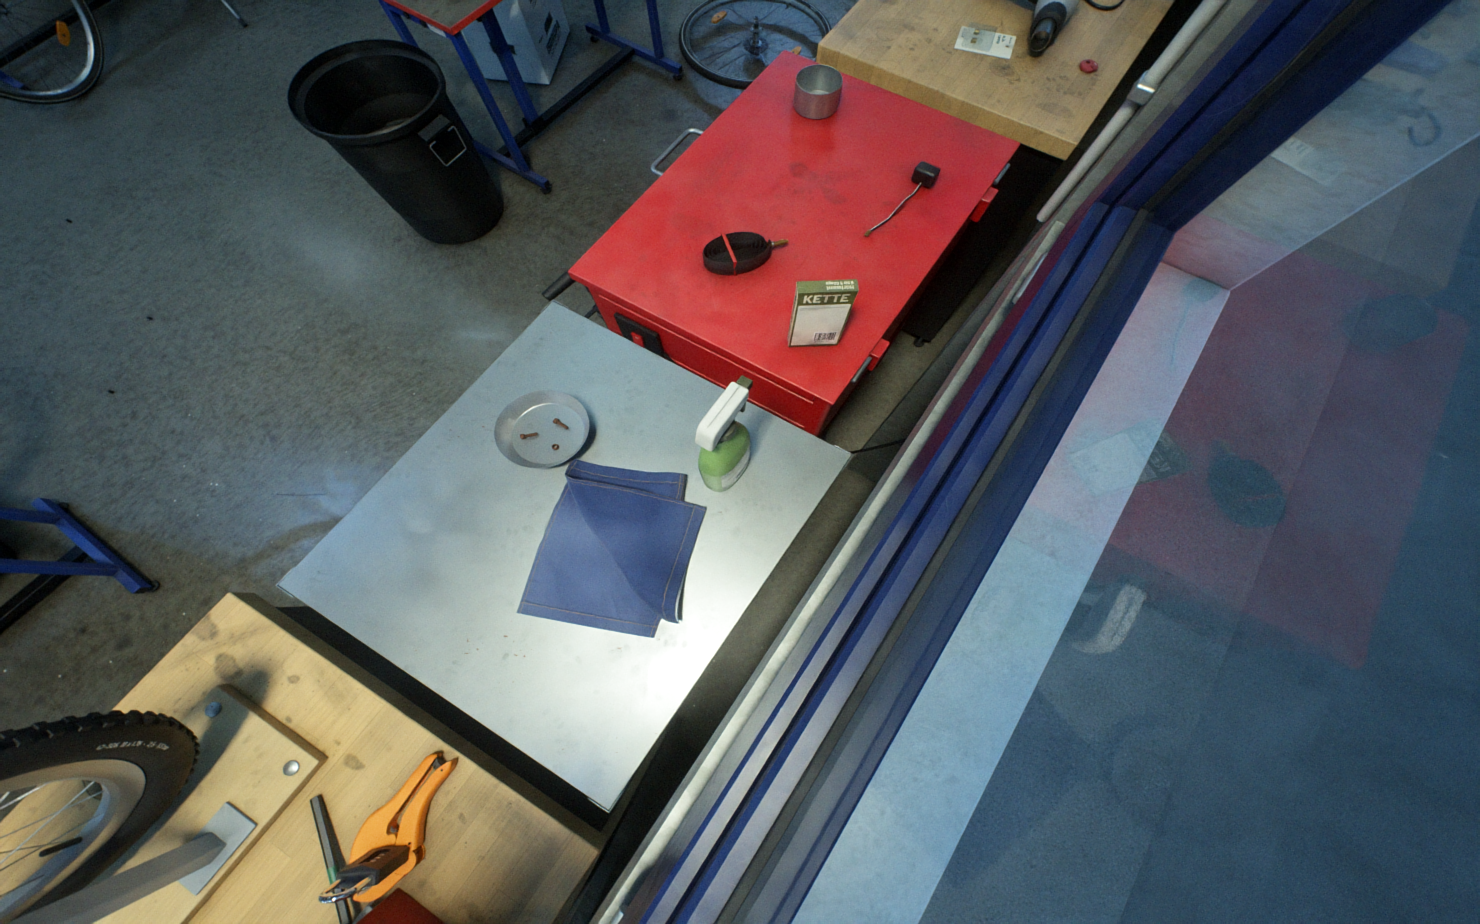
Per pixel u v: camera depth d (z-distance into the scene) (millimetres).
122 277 1879
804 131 942
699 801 330
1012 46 1033
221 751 649
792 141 935
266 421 1707
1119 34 1048
